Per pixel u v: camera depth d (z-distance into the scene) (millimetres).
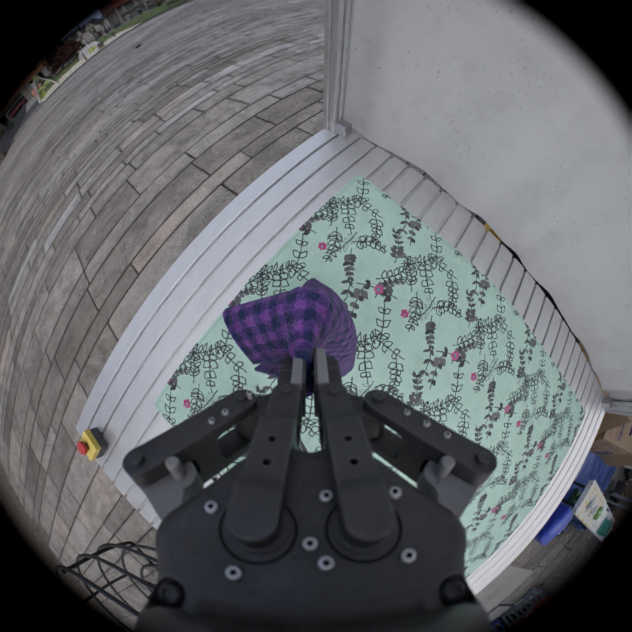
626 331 255
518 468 392
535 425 411
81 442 347
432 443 64
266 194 523
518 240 453
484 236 508
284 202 518
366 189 521
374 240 497
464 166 418
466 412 430
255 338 158
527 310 468
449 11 126
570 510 526
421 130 422
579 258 311
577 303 388
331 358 129
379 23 218
